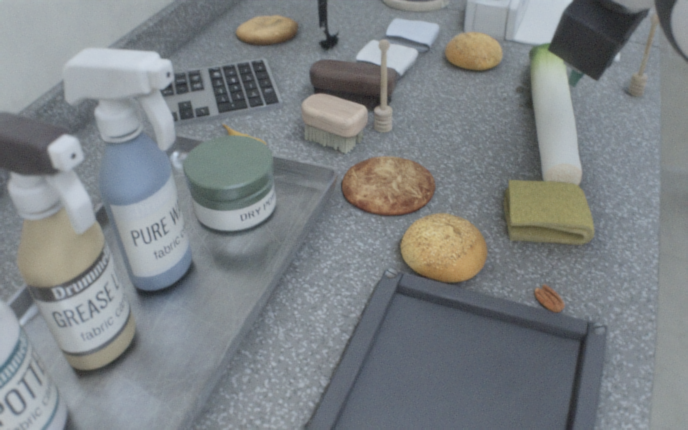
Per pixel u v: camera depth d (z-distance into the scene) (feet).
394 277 1.766
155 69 1.356
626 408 1.513
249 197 1.914
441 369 1.590
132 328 1.643
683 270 5.895
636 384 1.564
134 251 1.668
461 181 2.187
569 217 1.907
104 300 1.488
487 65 2.726
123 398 1.530
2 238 1.980
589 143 2.359
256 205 1.950
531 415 1.486
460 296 1.720
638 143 2.362
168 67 1.379
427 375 1.577
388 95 2.453
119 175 1.533
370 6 3.287
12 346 1.229
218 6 3.177
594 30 1.677
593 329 1.622
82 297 1.424
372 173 2.171
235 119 2.483
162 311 1.741
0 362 1.197
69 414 1.491
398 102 2.570
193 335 1.680
